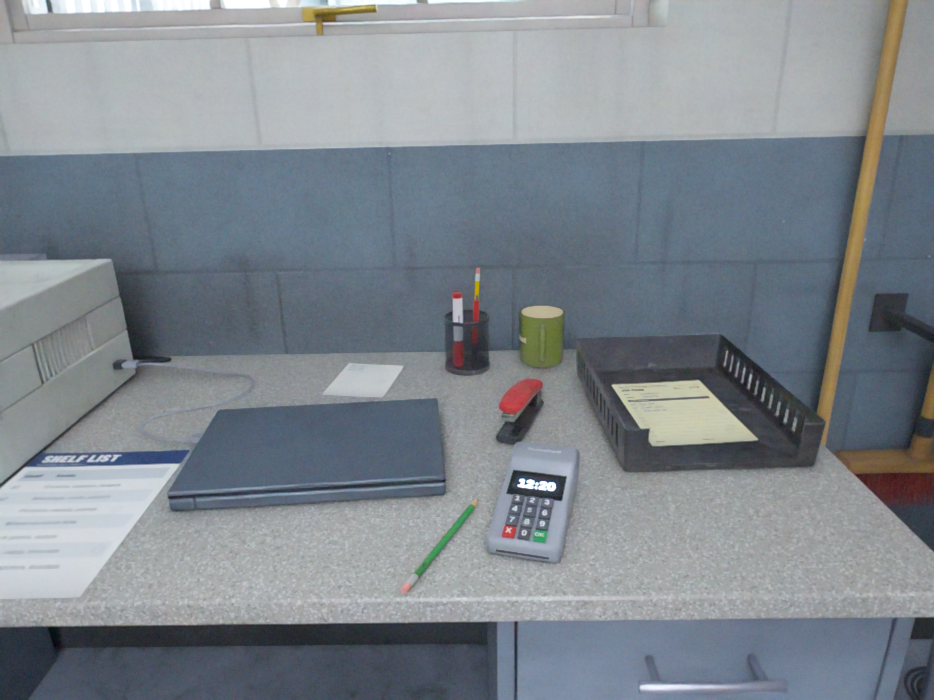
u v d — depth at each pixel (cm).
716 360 117.0
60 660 154.8
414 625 155.0
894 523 74.7
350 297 127.7
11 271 111.7
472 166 119.1
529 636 71.6
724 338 114.2
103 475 88.3
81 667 152.8
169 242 124.4
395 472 81.9
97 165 119.7
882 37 111.2
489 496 81.7
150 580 68.6
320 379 117.5
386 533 75.1
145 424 102.4
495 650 77.0
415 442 88.9
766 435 93.7
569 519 76.8
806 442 84.7
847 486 81.9
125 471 89.1
